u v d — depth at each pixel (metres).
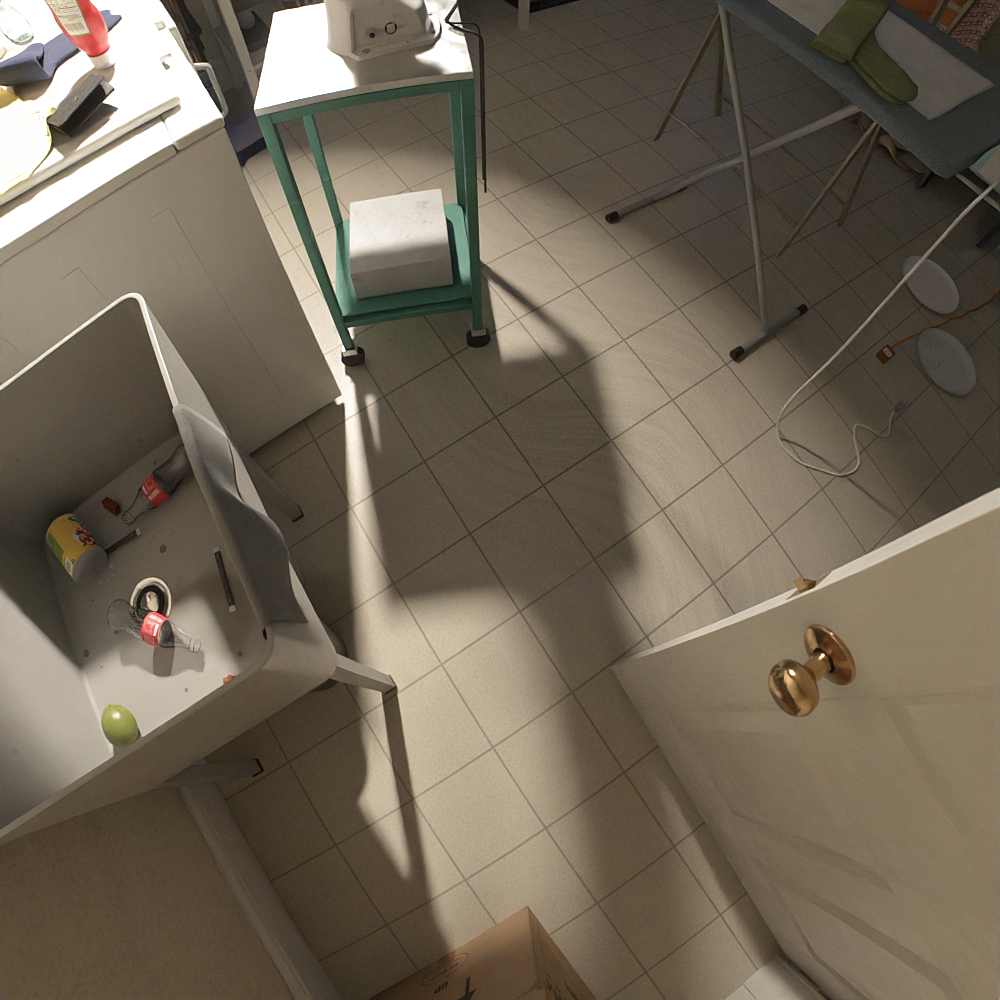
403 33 0.846
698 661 0.783
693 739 1.002
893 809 0.449
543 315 1.675
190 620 0.848
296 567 1.264
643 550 1.448
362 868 1.202
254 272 1.029
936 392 1.609
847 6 0.843
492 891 1.187
